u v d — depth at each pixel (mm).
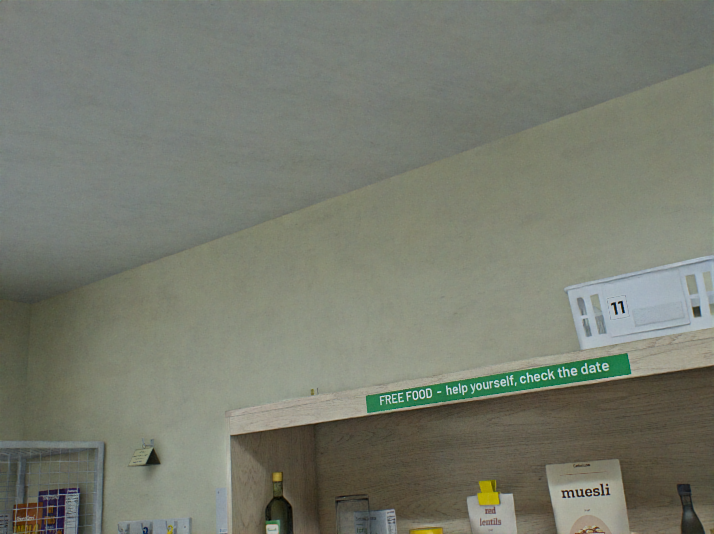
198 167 2074
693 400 1609
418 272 2115
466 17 1496
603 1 1480
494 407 1879
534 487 1774
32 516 2623
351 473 2092
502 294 1944
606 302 1411
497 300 1949
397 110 1847
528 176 1973
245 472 1910
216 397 2488
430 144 2049
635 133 1824
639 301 1377
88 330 3002
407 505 1965
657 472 1620
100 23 1421
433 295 2069
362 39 1541
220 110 1778
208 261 2659
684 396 1621
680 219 1716
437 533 1594
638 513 1625
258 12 1427
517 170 1996
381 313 2161
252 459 1944
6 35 1434
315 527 2101
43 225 2402
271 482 1987
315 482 2150
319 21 1470
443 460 1931
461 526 1863
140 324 2812
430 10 1464
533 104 1873
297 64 1612
